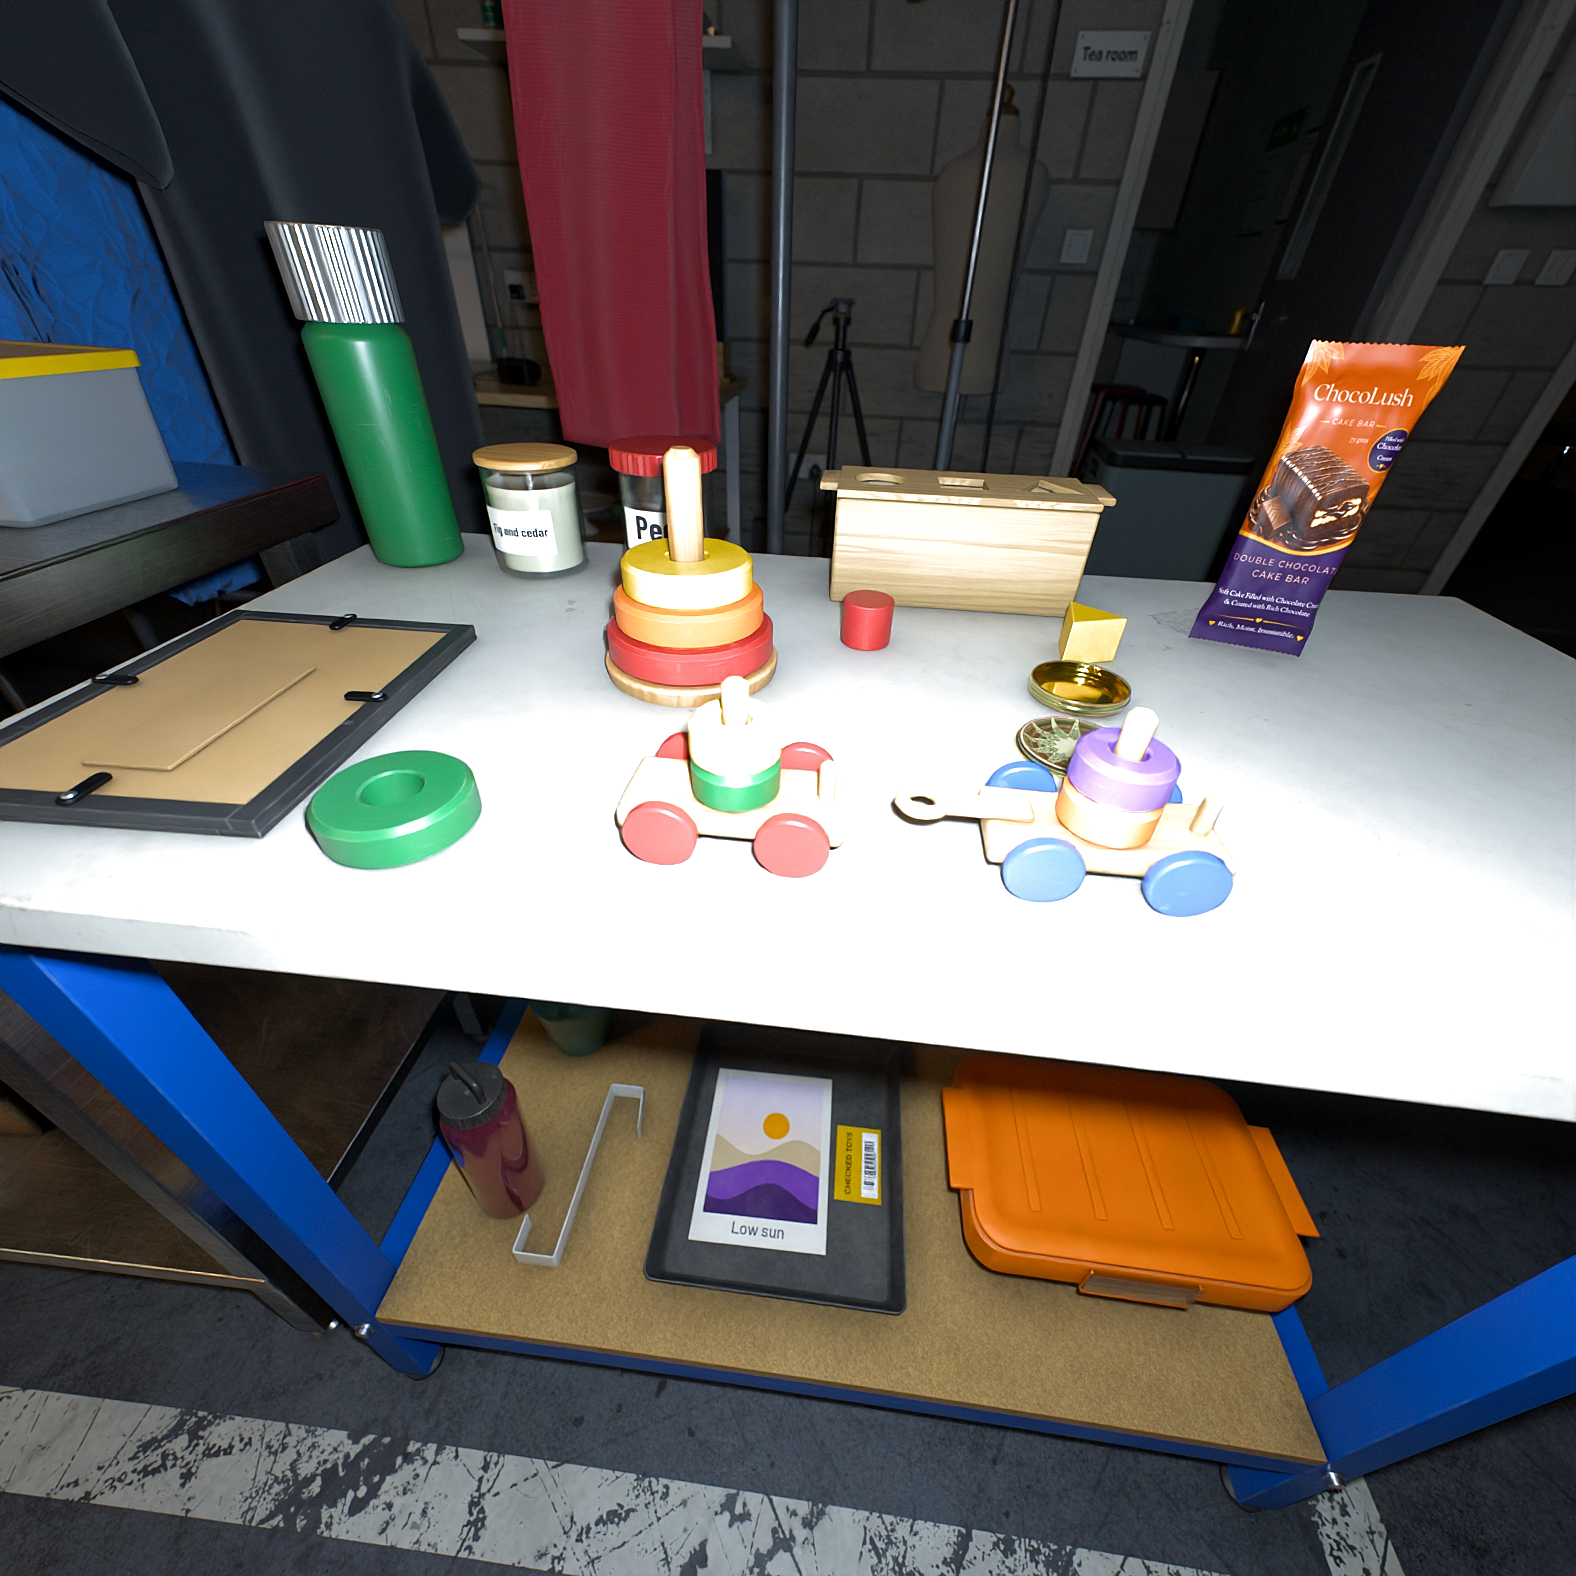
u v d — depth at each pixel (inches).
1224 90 157.44
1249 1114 43.82
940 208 79.13
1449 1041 9.96
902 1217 29.29
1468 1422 20.87
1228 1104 28.75
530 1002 33.25
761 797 12.00
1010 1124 27.74
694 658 16.36
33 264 30.75
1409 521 103.32
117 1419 30.89
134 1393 31.58
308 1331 32.42
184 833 12.63
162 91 24.26
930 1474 30.14
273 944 11.10
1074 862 11.23
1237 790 14.86
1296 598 19.53
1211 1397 25.88
